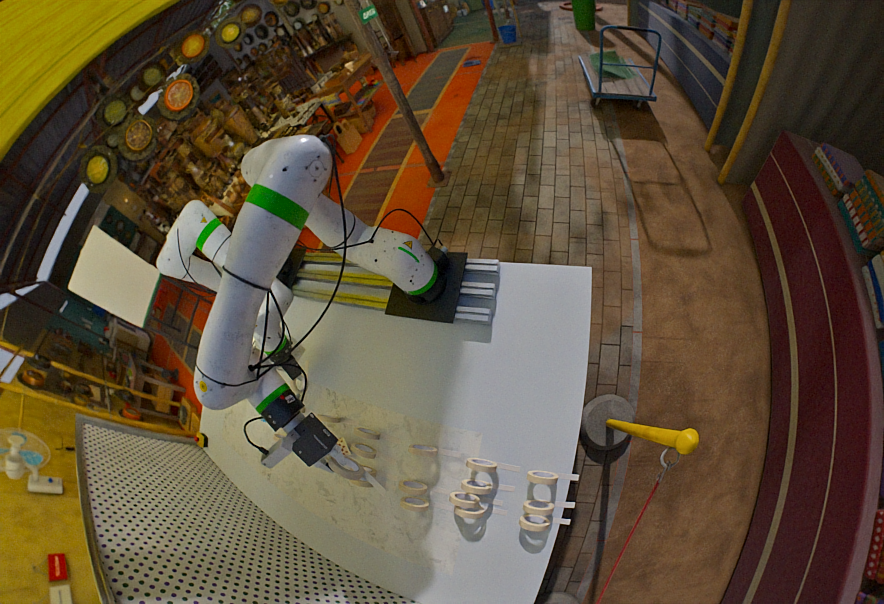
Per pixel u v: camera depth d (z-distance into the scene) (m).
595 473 1.115
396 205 2.242
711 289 1.358
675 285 1.440
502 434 0.733
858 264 0.443
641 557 0.775
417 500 0.665
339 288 1.104
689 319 1.331
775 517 0.452
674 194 1.702
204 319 2.376
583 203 1.841
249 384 0.400
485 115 2.554
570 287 0.886
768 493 0.602
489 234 1.899
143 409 1.324
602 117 2.212
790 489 0.465
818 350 0.625
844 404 0.361
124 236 3.171
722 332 1.231
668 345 1.309
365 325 0.997
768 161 1.074
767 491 0.618
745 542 0.536
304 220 0.437
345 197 2.478
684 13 1.689
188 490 0.488
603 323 1.467
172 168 1.761
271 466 0.356
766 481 0.667
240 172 2.052
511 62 3.073
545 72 2.782
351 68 2.397
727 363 1.145
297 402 0.490
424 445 0.753
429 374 0.864
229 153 2.042
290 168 0.379
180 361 2.224
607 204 1.794
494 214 1.965
